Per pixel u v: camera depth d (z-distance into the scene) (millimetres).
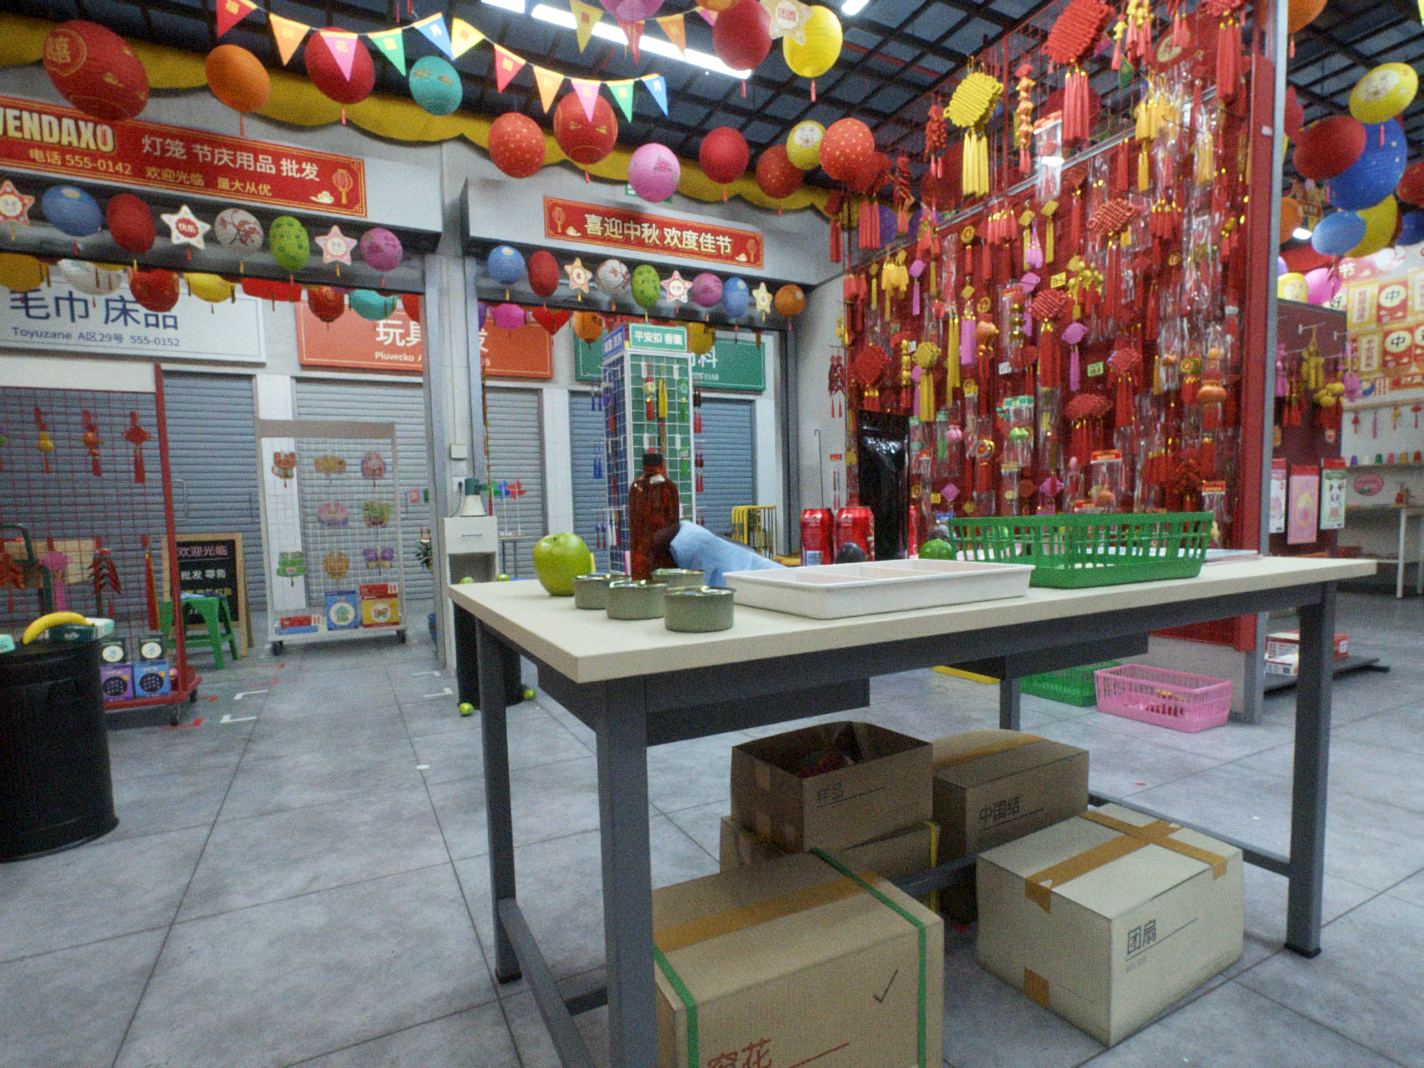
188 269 3594
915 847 1408
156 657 3163
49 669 1912
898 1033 939
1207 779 2220
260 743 2869
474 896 1657
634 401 3011
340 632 4994
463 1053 1164
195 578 4782
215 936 1516
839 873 1094
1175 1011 1212
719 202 4956
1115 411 3152
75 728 1967
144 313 6743
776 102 5113
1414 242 5721
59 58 2802
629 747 686
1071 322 3313
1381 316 6221
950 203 3879
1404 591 6190
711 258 4622
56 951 1475
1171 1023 1184
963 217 3838
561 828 2015
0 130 3063
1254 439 2626
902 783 1405
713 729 1043
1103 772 2307
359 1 3905
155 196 3539
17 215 3104
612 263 4257
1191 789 2147
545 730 2960
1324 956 1345
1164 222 2724
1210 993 1254
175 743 2895
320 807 2202
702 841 1912
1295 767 1341
